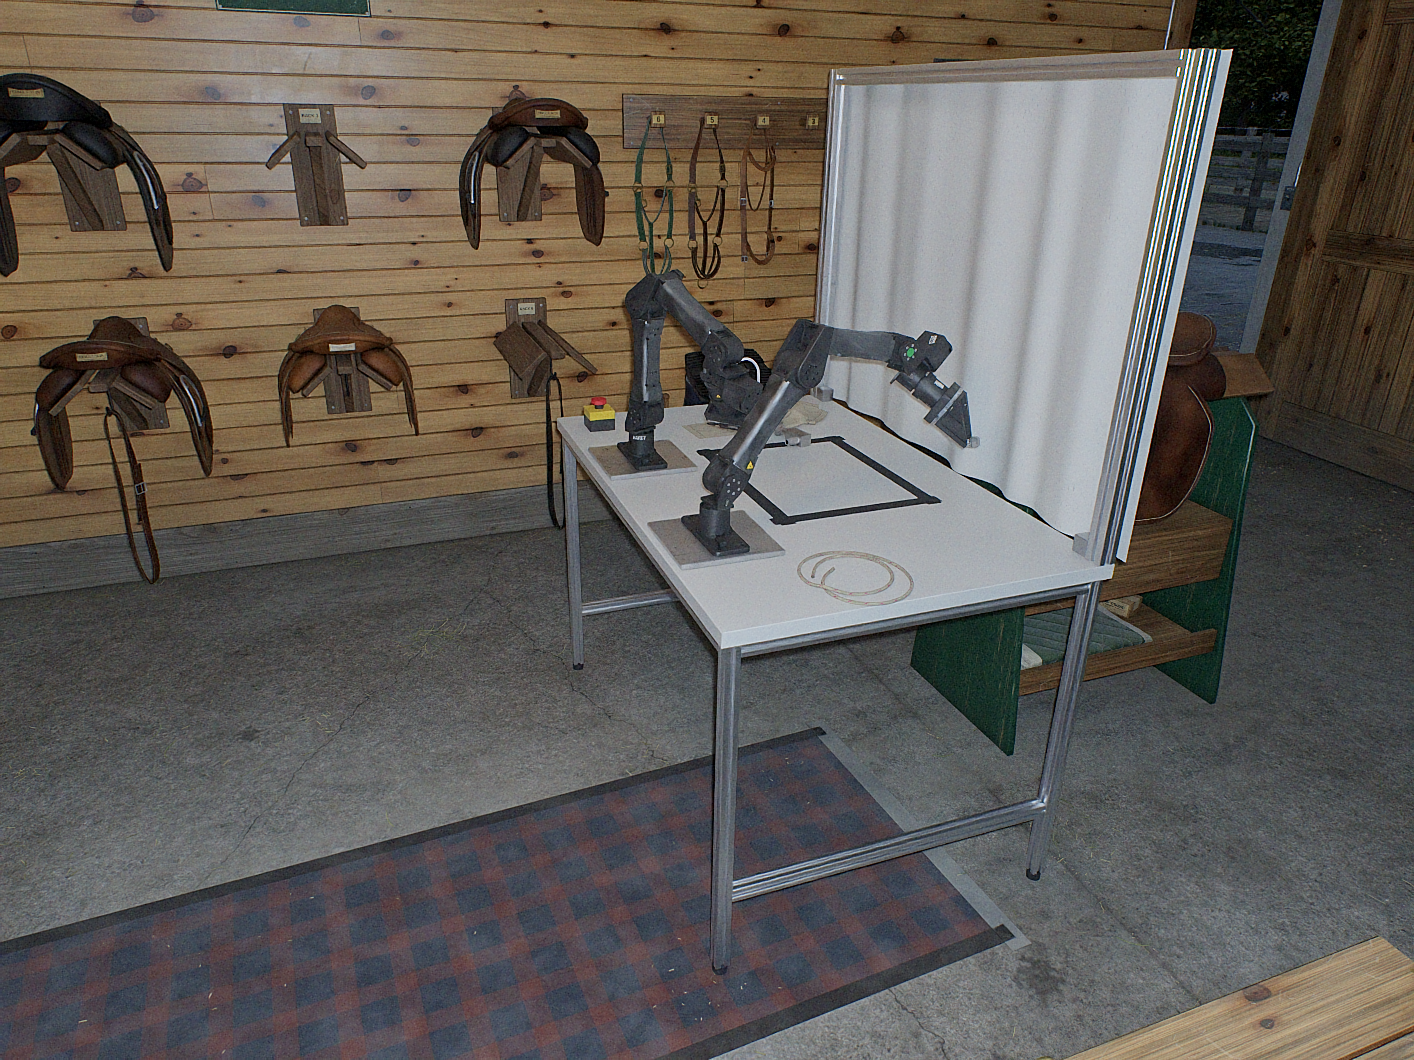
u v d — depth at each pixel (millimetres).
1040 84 1909
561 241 3487
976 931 2023
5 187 2749
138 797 2366
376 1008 1826
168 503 3343
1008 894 2123
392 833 2266
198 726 2637
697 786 2438
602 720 2696
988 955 1969
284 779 2438
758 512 2051
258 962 1919
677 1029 1796
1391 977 1326
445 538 3759
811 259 3871
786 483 2212
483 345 3528
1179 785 2479
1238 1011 1271
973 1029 1810
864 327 2659
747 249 3631
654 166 3506
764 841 2260
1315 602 3427
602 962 1934
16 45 2732
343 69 3040
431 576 3493
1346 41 4509
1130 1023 1828
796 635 1649
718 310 3810
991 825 2039
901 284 2464
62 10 2739
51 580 3301
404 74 3107
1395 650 3126
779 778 2473
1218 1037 1235
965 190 2177
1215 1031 1243
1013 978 1918
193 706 2723
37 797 2360
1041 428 2035
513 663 2961
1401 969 1339
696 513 2040
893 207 2473
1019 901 2105
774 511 2057
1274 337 5051
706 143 3518
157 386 2752
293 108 3011
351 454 3506
